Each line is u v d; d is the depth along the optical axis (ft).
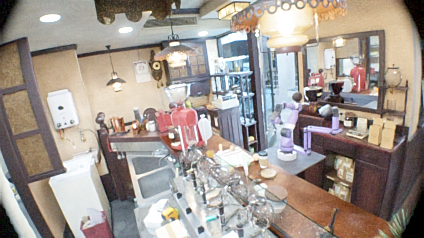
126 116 12.280
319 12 2.586
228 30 11.331
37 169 5.659
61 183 6.176
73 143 7.925
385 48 4.918
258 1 1.987
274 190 3.057
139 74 12.199
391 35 4.665
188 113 5.627
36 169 5.644
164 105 13.126
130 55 11.789
